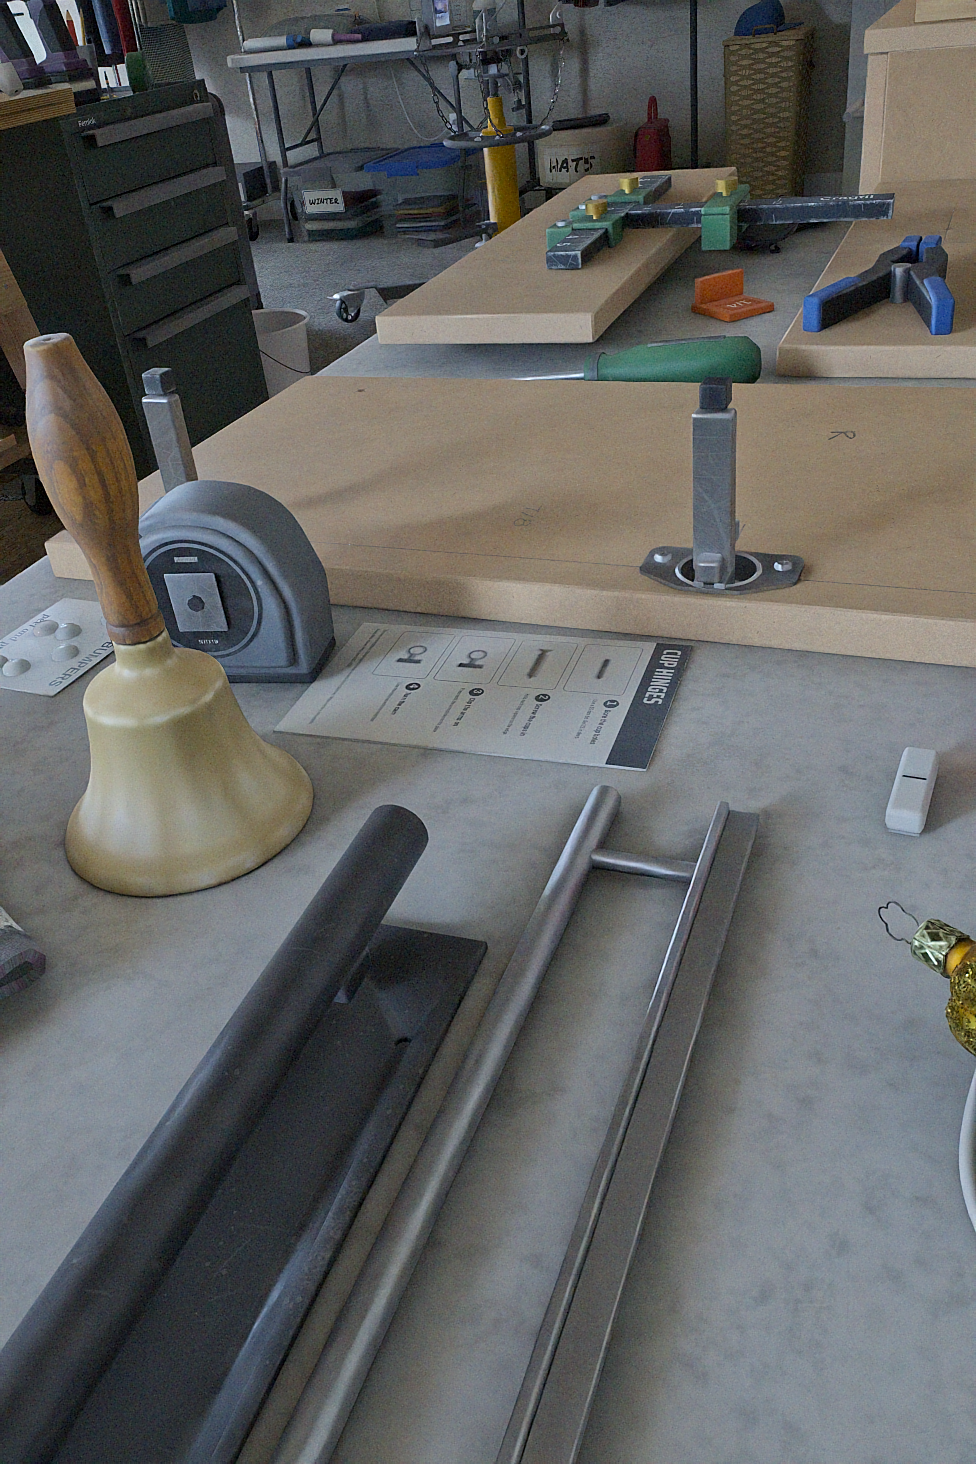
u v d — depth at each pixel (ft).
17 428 7.434
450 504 1.843
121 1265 0.757
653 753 1.335
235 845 1.224
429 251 15.941
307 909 1.027
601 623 1.573
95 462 1.061
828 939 1.064
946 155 3.710
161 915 1.187
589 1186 0.841
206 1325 0.807
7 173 7.364
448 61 17.214
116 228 7.613
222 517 1.430
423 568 1.658
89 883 1.242
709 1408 0.737
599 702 1.429
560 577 1.590
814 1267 0.807
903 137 3.725
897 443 1.864
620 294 2.655
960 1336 0.758
